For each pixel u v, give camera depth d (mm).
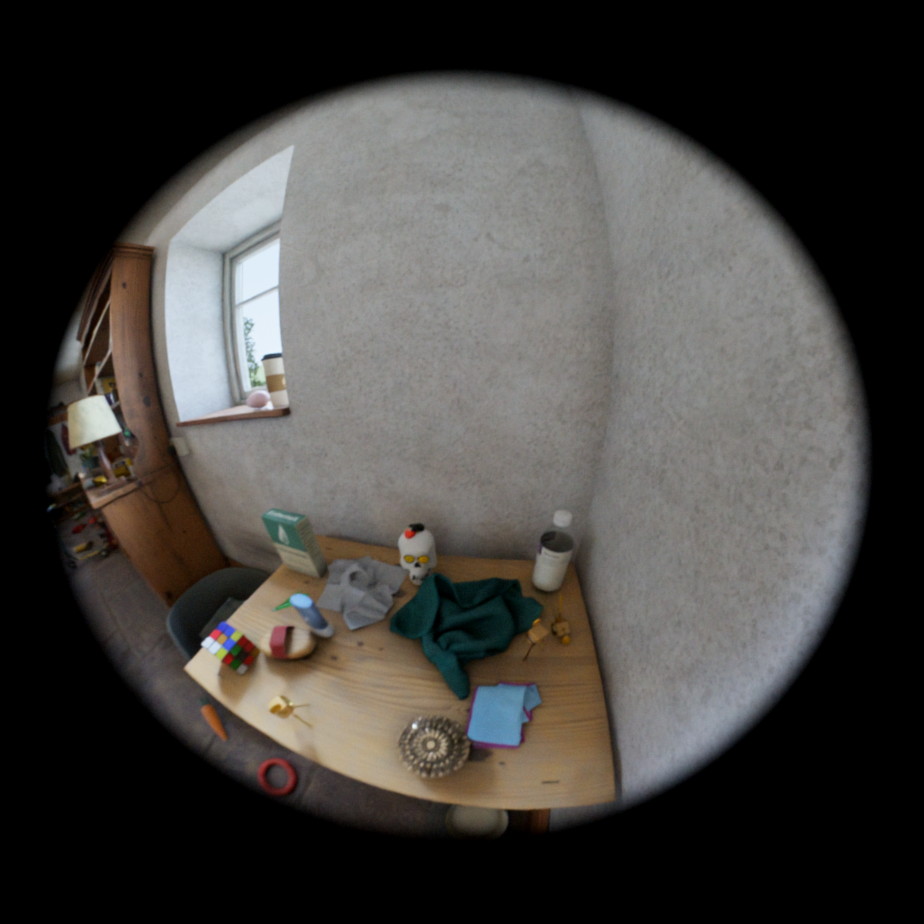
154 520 647
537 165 267
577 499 542
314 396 553
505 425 506
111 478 471
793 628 52
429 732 198
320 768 313
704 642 132
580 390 451
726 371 151
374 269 416
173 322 573
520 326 425
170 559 694
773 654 57
